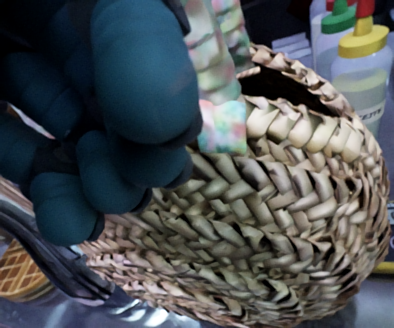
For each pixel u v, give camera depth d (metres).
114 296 0.292
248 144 0.098
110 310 0.305
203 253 0.111
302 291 0.130
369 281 0.240
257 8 2.102
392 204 0.259
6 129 0.058
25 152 0.058
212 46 0.079
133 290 0.159
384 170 0.136
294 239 0.101
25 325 0.370
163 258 0.120
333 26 0.308
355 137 0.108
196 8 0.073
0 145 0.057
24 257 0.427
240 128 0.092
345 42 0.258
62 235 0.053
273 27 2.182
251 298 0.132
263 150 0.097
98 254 0.150
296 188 0.096
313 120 0.099
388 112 0.378
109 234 0.125
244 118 0.093
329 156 0.102
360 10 0.237
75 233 0.054
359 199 0.113
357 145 0.107
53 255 0.247
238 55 0.130
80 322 0.336
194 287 0.136
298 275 0.116
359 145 0.109
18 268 0.412
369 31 0.247
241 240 0.102
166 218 0.103
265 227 0.104
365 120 0.298
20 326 0.372
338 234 0.111
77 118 0.055
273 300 0.126
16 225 0.225
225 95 0.091
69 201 0.055
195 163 0.095
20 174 0.059
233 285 0.115
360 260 0.119
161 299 0.172
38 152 0.059
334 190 0.102
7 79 0.051
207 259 0.113
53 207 0.053
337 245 0.106
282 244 0.101
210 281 0.119
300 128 0.097
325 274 0.118
